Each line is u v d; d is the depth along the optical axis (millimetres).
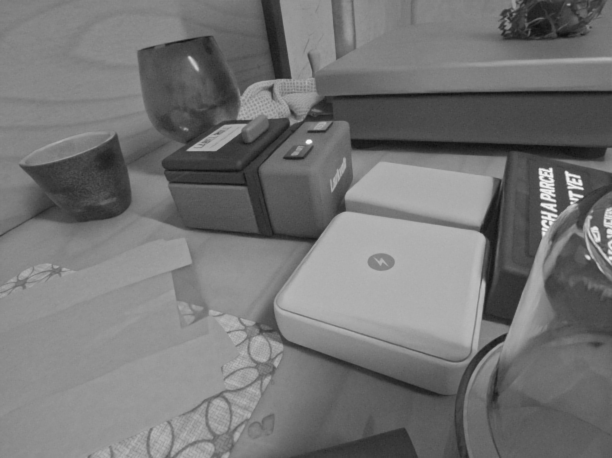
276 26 715
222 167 245
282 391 165
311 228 249
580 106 279
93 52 409
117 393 169
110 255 287
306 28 954
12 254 313
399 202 242
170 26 504
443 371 137
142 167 455
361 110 362
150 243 285
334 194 266
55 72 375
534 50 293
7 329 220
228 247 272
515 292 162
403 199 244
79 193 310
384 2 1590
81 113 408
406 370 147
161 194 374
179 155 266
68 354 196
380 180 273
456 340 139
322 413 153
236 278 239
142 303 224
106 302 230
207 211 276
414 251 188
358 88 338
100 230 326
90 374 182
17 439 155
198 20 551
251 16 671
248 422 155
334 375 168
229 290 230
